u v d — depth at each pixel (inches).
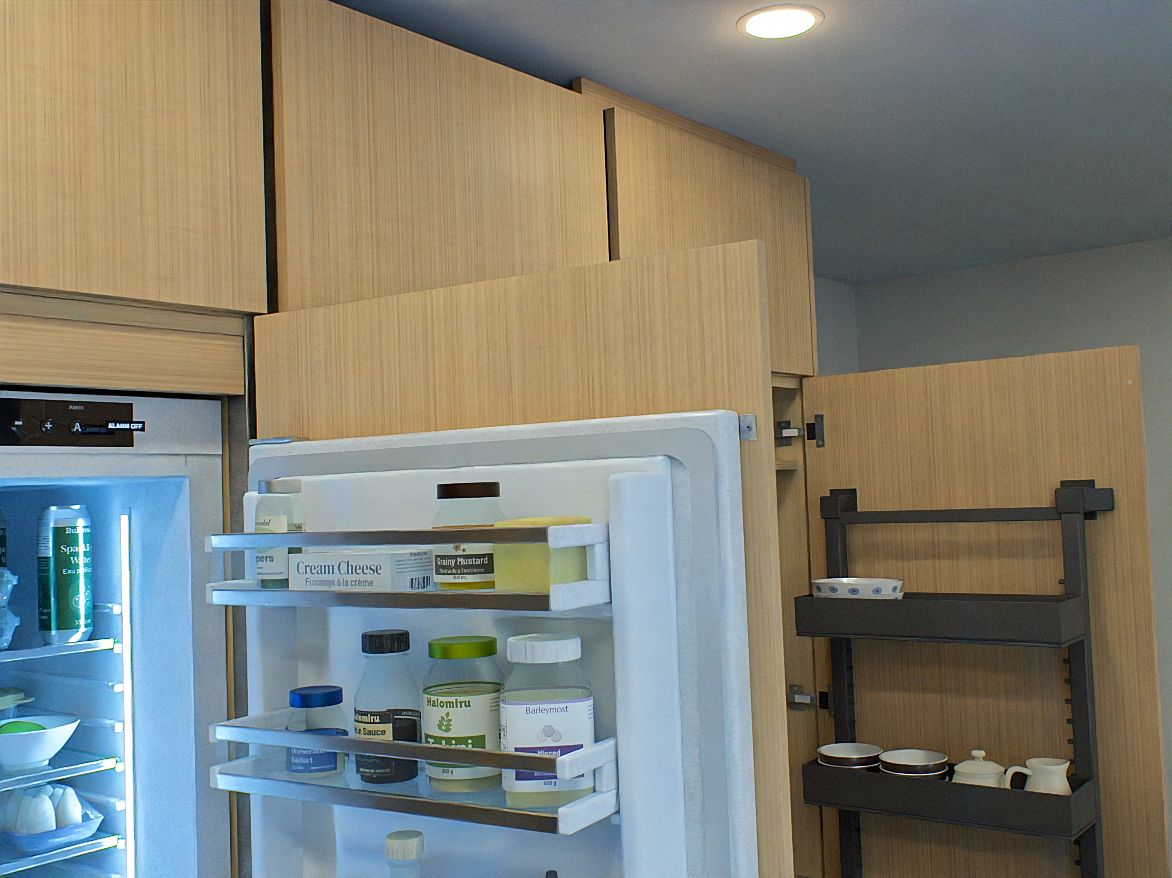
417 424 47.47
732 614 38.90
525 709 37.51
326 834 47.01
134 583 54.59
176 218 49.71
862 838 87.03
